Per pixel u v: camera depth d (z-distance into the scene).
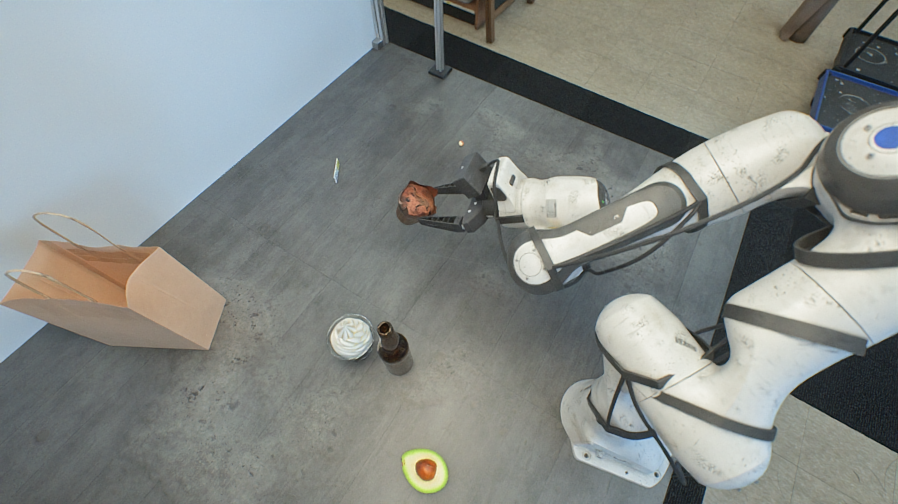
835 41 2.751
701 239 1.037
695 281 0.976
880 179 0.373
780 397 0.446
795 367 0.430
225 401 0.825
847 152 0.391
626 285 0.969
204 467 0.766
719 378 0.468
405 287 0.958
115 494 0.742
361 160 1.156
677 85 2.500
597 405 0.659
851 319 0.402
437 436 0.798
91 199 0.863
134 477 0.756
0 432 0.791
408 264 0.989
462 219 0.745
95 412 0.812
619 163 1.163
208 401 0.825
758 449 0.447
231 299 0.937
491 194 0.726
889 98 2.177
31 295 0.712
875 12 2.350
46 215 0.805
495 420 0.814
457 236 1.032
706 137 2.279
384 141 1.194
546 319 0.923
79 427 0.798
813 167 0.476
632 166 1.158
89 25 0.726
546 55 2.634
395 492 0.749
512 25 2.796
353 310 0.928
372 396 0.834
